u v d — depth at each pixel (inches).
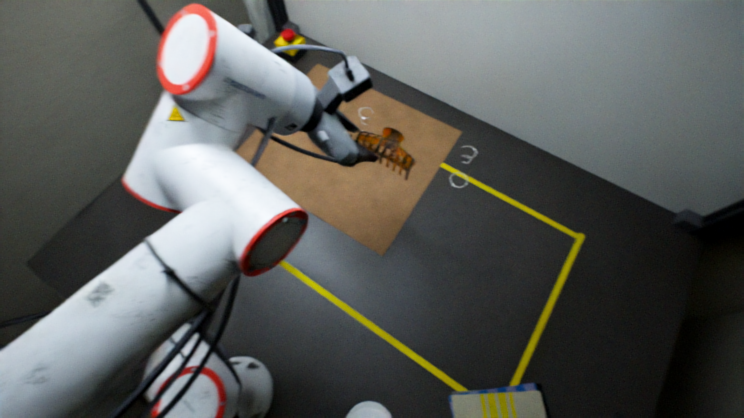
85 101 43.64
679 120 27.37
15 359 9.17
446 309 31.19
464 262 32.92
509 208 35.11
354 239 34.13
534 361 29.27
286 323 31.02
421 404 28.17
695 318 49.66
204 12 11.39
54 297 54.92
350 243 33.97
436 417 27.77
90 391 9.77
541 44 28.91
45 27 36.63
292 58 43.20
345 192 36.10
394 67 41.09
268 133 14.43
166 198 13.24
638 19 23.73
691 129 27.39
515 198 35.55
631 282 31.79
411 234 34.21
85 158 47.42
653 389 28.22
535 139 37.36
